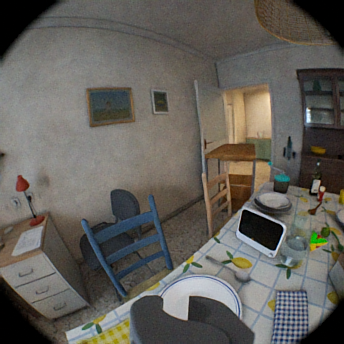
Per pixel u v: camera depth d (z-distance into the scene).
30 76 0.663
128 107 1.398
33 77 0.687
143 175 1.680
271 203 0.760
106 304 0.806
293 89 1.511
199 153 2.329
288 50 1.278
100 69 1.099
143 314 0.065
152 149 1.710
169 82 1.702
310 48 1.000
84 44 0.898
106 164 1.357
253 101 4.511
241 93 4.566
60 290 0.597
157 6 0.827
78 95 1.032
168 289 0.365
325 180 1.224
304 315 0.165
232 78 2.212
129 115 1.425
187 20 1.096
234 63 2.055
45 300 0.501
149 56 1.420
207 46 1.726
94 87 1.115
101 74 1.122
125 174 1.520
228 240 0.573
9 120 0.636
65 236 1.114
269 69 1.660
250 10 0.790
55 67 0.799
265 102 4.183
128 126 1.452
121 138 1.423
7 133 0.646
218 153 1.391
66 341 0.386
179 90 1.840
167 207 2.022
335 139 1.221
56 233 0.979
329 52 0.802
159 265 1.254
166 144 1.843
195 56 1.939
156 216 0.687
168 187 1.978
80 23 0.759
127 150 1.493
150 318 0.061
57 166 1.025
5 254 0.401
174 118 1.864
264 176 3.191
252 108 4.640
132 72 1.338
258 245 0.477
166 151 1.861
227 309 0.072
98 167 1.304
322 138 1.385
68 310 0.613
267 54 1.561
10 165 0.707
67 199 1.120
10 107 0.614
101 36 0.975
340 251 0.289
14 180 0.745
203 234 1.646
